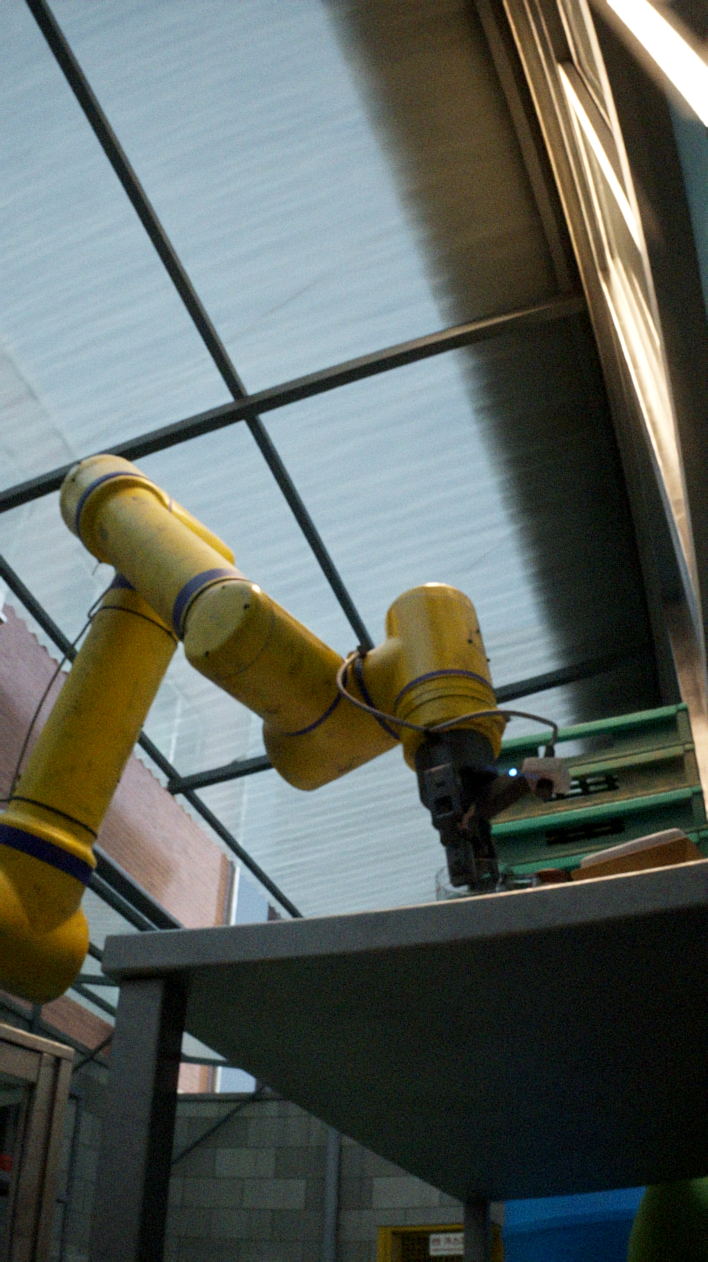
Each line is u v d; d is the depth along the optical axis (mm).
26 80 1894
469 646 1004
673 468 1679
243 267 2304
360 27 1881
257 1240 5168
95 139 2030
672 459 1693
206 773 3678
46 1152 971
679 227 974
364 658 1052
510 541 3039
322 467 2782
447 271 2357
